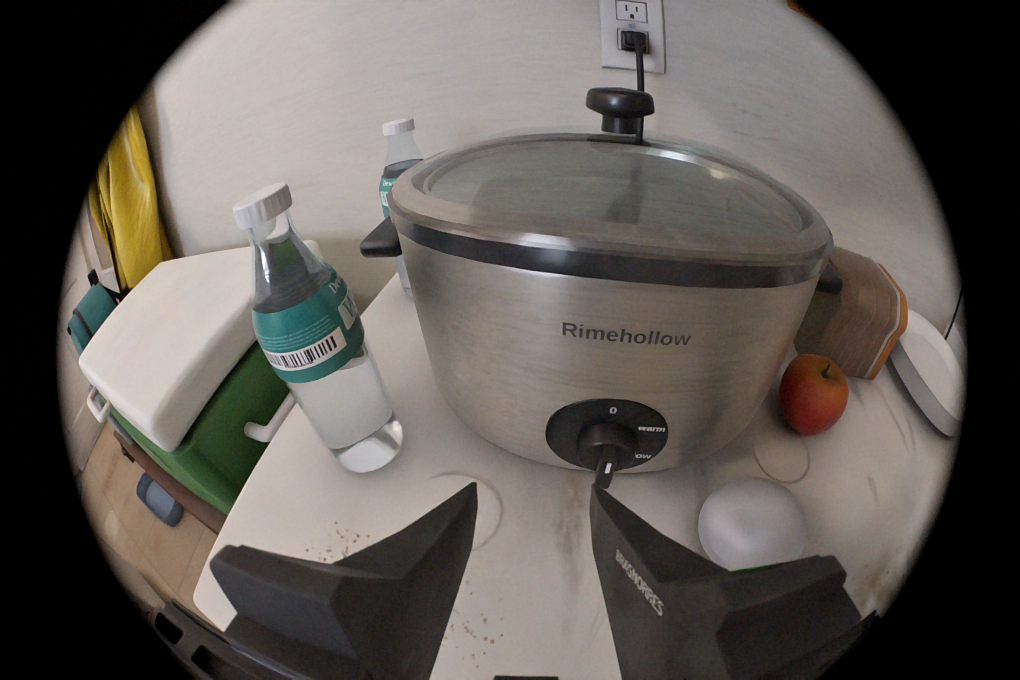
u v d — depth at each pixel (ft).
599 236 0.450
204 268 1.454
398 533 0.267
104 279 3.626
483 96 1.223
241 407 1.137
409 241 0.623
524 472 0.876
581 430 0.690
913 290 1.095
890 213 0.944
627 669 0.217
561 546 0.732
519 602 0.645
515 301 0.546
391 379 1.129
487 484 0.857
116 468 3.267
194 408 0.901
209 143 1.483
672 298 0.474
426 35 1.057
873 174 0.882
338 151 1.482
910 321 1.006
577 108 1.189
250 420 1.187
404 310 1.395
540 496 0.826
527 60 1.089
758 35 0.736
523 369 0.635
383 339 1.275
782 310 0.497
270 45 1.059
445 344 0.724
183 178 1.682
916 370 0.776
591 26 0.940
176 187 1.742
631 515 0.301
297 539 0.739
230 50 1.032
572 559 0.708
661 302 0.481
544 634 0.589
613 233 0.451
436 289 0.633
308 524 0.772
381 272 1.935
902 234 0.964
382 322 1.349
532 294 0.525
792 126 0.950
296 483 0.858
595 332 0.535
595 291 0.491
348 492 0.844
